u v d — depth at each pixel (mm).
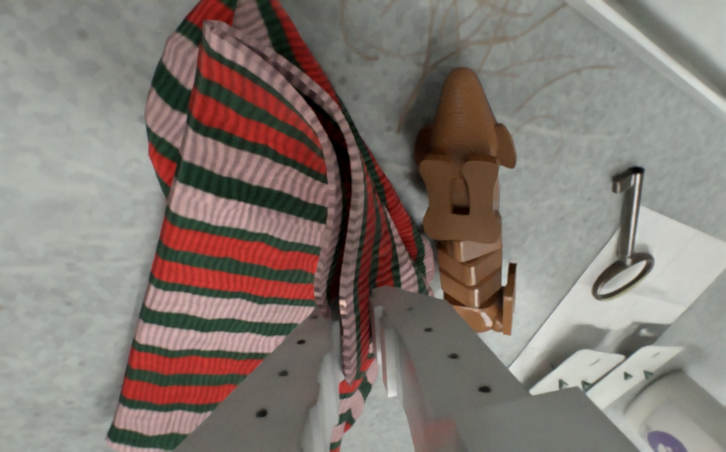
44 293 110
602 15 98
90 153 96
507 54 122
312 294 134
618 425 353
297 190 107
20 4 78
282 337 141
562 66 131
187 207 102
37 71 84
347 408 176
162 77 90
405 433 224
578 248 189
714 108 143
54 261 106
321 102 78
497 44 119
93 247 108
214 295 120
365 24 103
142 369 127
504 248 169
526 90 131
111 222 106
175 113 94
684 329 289
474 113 107
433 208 123
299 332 89
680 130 170
